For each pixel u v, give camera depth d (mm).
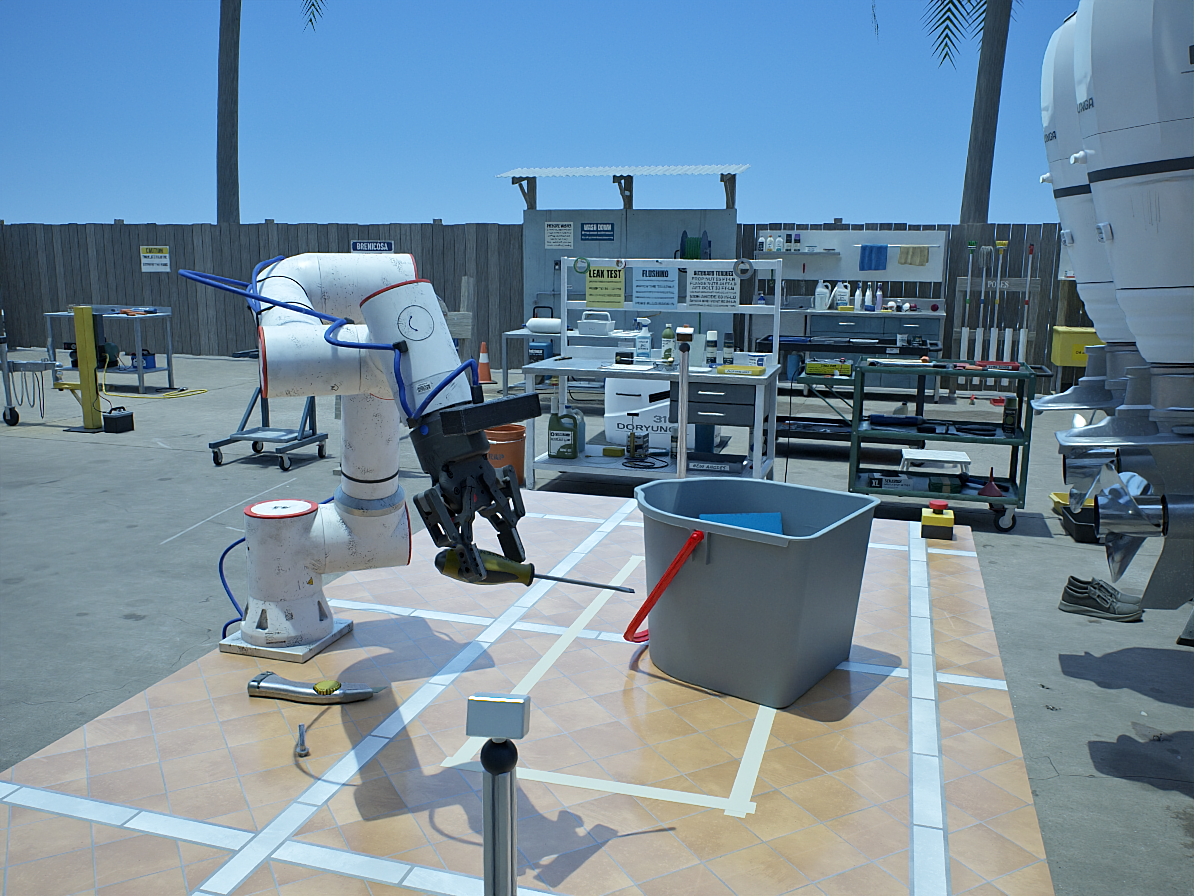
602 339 9027
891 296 10824
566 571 2049
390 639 1687
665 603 1530
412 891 1028
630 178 11208
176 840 1114
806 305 10938
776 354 6365
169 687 1498
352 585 1955
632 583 1978
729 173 10668
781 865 1076
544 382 9684
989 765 1289
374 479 1607
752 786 1234
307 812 1170
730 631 1461
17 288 14375
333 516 1637
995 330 10293
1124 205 2663
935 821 1161
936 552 2196
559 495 2677
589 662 1600
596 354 6732
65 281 14097
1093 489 3647
